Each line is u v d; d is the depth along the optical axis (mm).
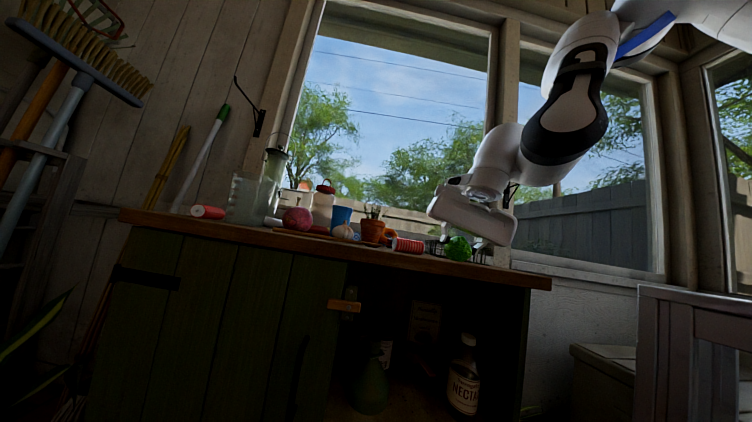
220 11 810
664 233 882
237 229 292
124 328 271
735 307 155
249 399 274
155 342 273
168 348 273
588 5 897
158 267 285
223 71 773
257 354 282
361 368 392
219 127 720
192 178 643
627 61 353
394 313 673
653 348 196
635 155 970
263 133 729
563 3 883
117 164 696
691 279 807
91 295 635
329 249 300
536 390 718
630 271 842
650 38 310
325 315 297
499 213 361
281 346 286
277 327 289
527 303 345
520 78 965
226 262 295
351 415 340
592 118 225
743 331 150
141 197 689
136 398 261
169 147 720
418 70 921
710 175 823
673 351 183
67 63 442
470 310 490
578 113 232
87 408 254
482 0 896
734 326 155
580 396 602
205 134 736
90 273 647
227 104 739
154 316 277
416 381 457
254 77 780
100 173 687
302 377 284
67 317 620
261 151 720
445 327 594
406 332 616
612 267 836
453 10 912
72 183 465
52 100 629
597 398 559
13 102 446
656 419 185
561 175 309
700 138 866
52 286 627
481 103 927
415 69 921
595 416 553
